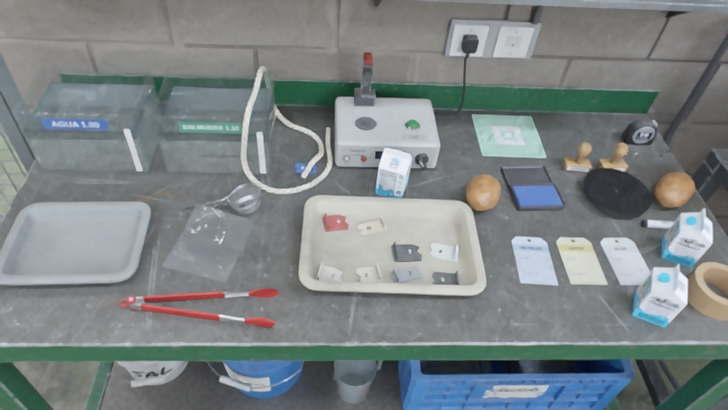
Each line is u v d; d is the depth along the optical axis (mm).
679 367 1906
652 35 1321
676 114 1506
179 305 987
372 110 1287
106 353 948
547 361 1621
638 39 1328
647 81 1422
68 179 1190
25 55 1303
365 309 1004
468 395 1471
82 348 932
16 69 1330
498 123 1418
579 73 1398
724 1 1047
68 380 1747
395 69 1370
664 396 1575
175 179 1209
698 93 1413
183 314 959
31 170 1202
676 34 1323
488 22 1267
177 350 949
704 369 1180
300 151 1298
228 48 1310
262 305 997
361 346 961
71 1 1211
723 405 1342
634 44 1338
